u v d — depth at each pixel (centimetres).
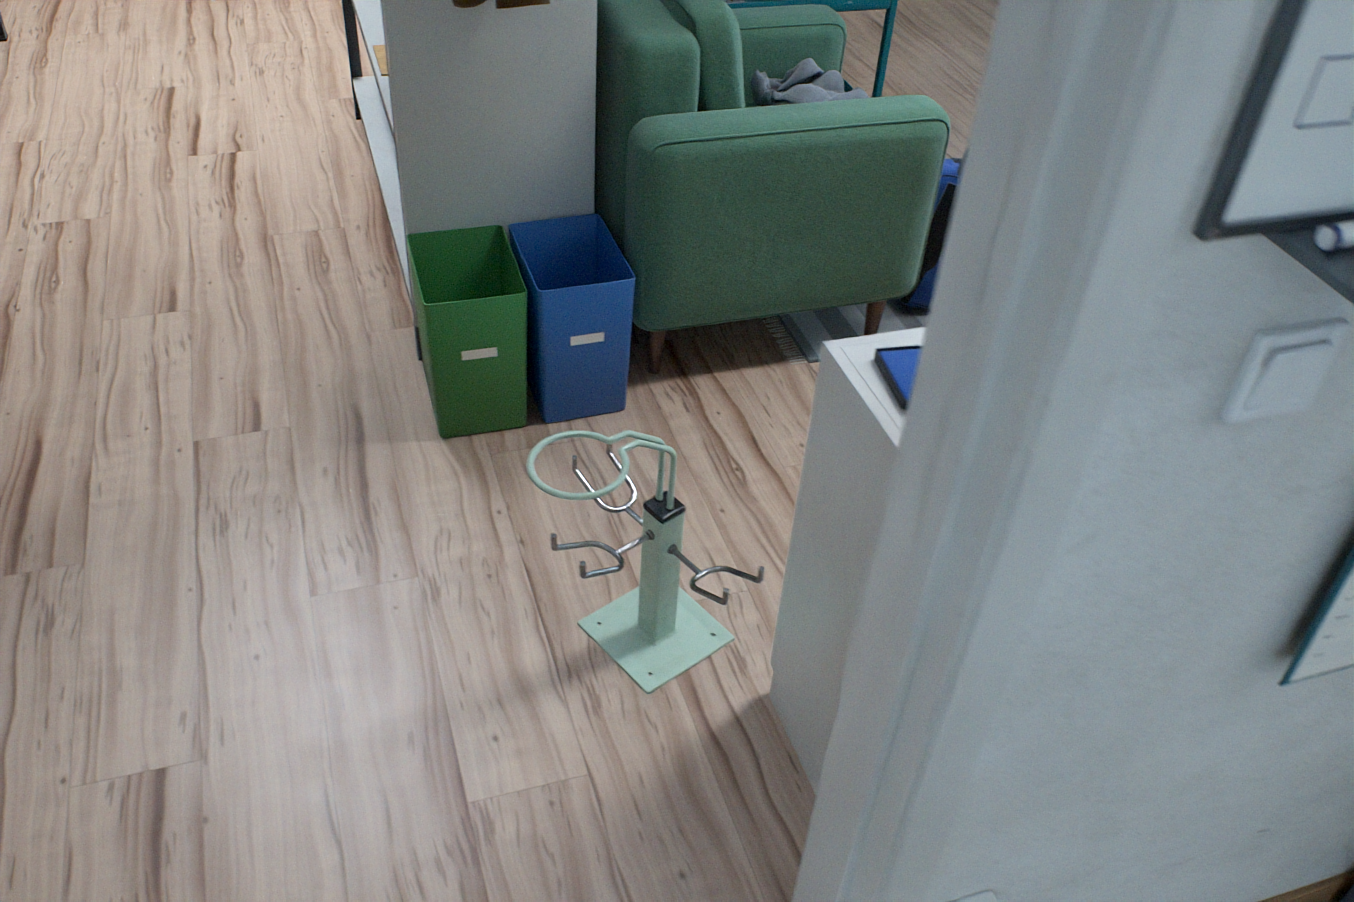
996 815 123.1
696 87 234.4
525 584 215.8
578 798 182.5
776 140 232.6
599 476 239.5
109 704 190.0
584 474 239.7
